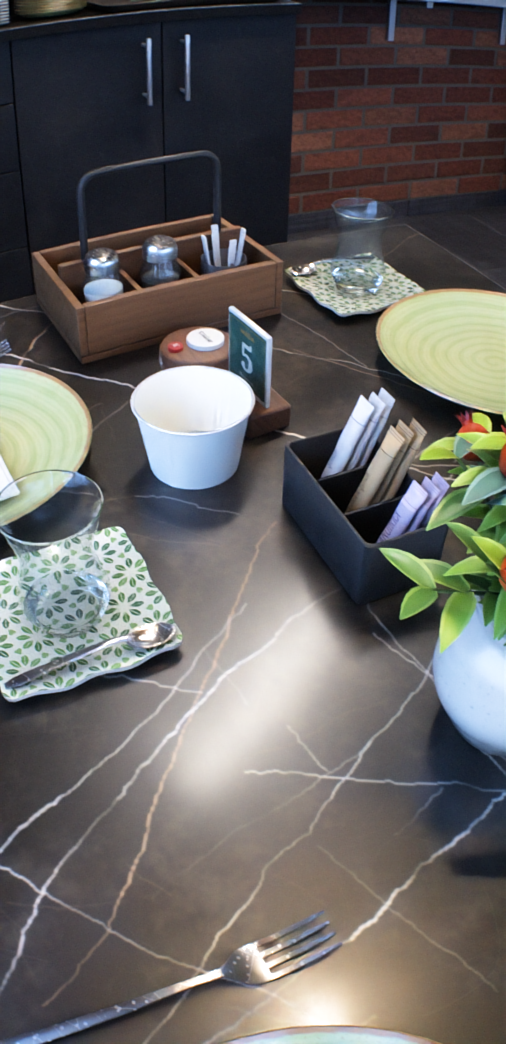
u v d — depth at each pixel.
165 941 0.378
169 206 1.982
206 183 1.984
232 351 0.686
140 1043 0.336
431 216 2.937
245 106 1.883
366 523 0.555
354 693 0.496
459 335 0.799
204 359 0.729
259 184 2.051
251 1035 0.319
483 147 2.852
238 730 0.476
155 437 0.599
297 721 0.481
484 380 0.740
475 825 0.428
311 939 0.381
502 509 0.374
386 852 0.418
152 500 0.622
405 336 0.784
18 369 0.708
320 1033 0.321
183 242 0.805
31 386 0.699
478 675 0.413
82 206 0.727
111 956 0.371
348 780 0.452
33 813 0.430
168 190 1.951
